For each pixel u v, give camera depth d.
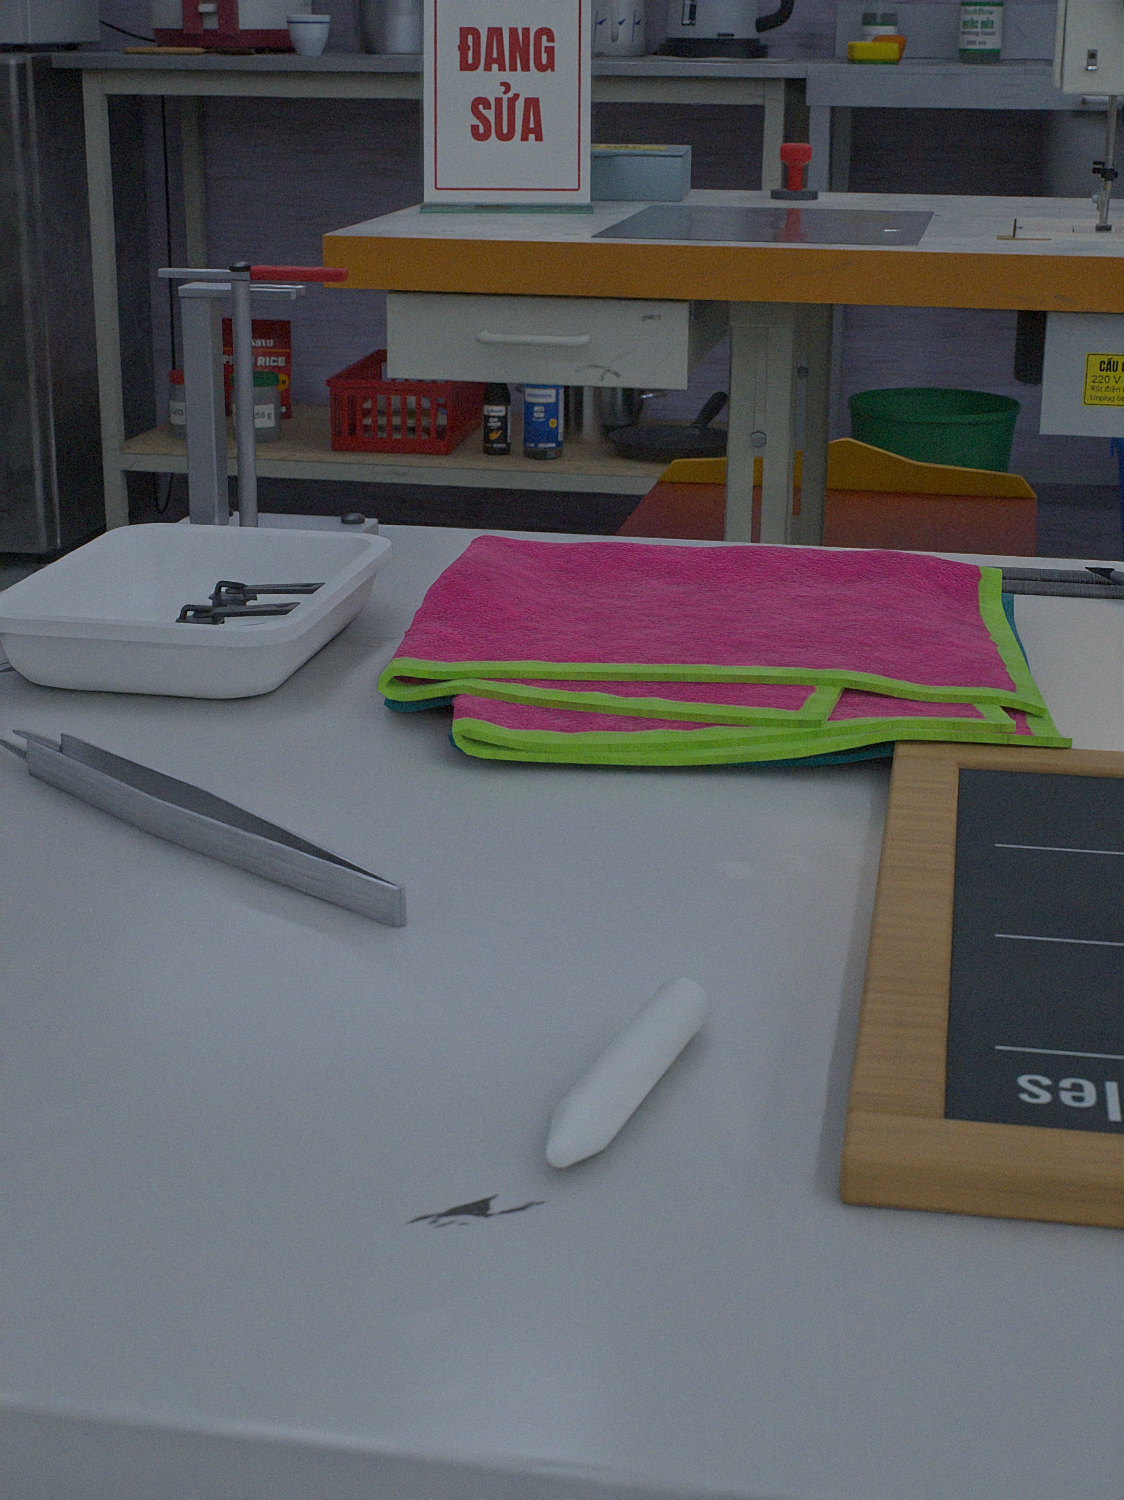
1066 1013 0.397
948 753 0.528
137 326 4.239
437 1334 0.312
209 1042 0.399
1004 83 3.413
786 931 0.449
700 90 3.528
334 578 0.629
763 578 0.655
